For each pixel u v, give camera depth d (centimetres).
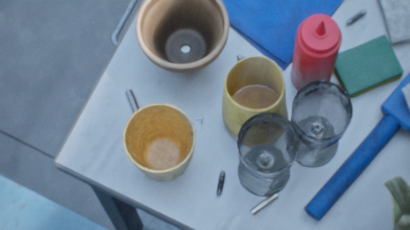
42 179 228.4
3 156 230.0
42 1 239.8
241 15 143.4
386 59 139.6
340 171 134.7
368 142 135.5
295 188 137.4
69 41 237.0
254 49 142.7
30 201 133.2
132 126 131.4
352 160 134.9
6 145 230.6
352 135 139.2
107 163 138.7
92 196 227.3
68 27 237.9
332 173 137.9
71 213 132.7
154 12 136.6
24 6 239.5
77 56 236.0
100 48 236.4
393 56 139.7
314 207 133.2
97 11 238.9
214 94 141.1
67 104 233.0
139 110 130.2
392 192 123.0
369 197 136.9
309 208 133.3
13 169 229.1
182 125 133.0
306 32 125.1
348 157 135.8
